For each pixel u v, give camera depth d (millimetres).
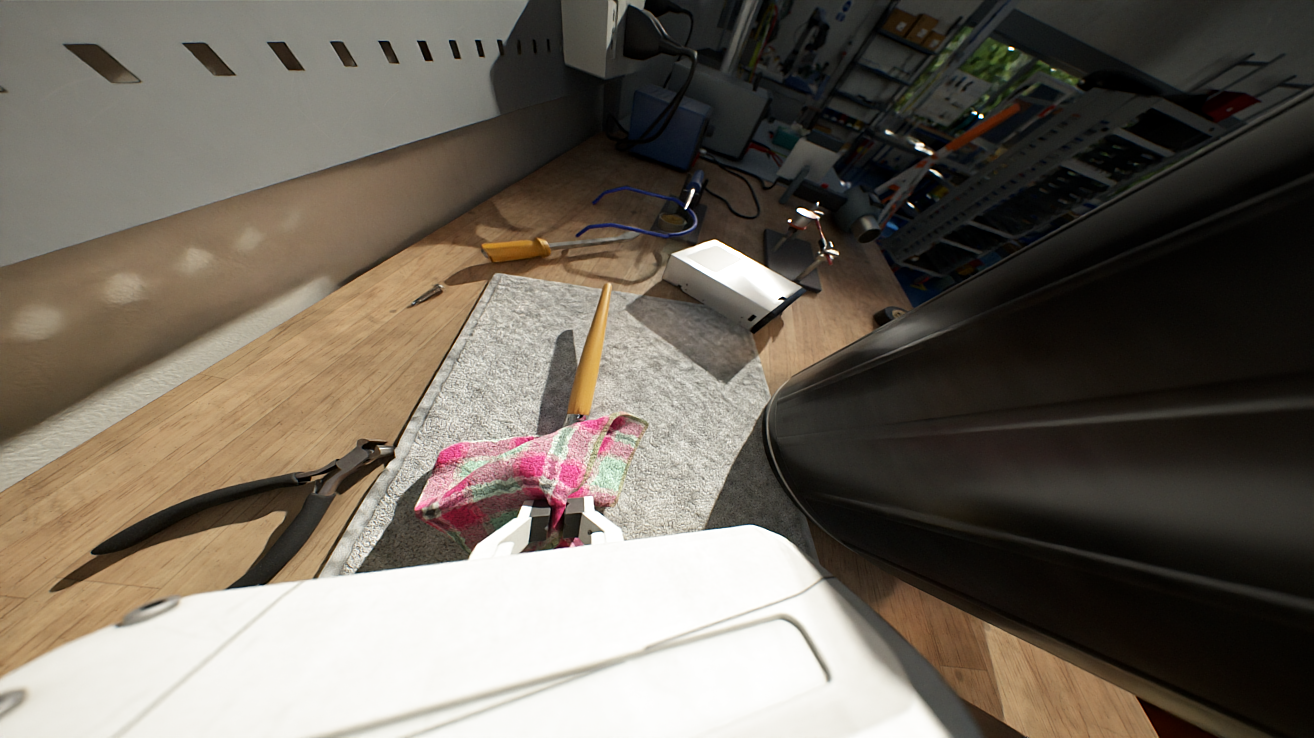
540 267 281
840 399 142
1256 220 53
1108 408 61
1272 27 3398
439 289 228
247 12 108
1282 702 52
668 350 252
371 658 52
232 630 55
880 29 3756
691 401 225
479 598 67
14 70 77
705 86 547
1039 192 2009
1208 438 51
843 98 4665
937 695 50
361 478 149
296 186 186
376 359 187
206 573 118
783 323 327
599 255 317
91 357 139
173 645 51
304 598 63
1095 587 67
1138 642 65
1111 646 71
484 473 129
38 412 132
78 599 107
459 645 56
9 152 81
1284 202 51
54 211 89
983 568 90
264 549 125
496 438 173
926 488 98
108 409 150
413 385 183
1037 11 3579
